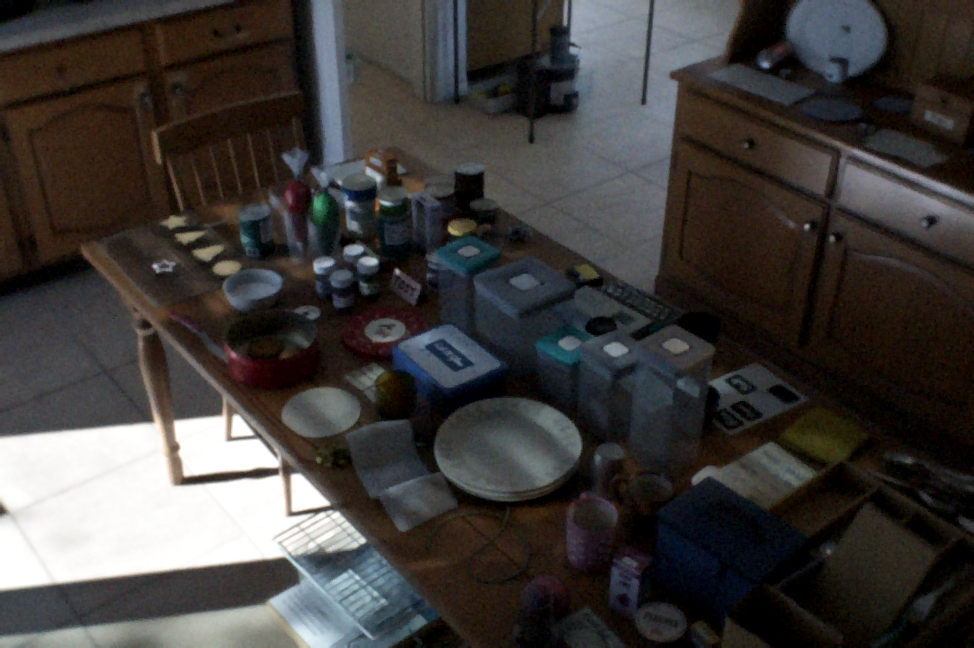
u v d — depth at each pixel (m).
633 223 4.414
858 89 3.422
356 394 2.273
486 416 2.170
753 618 1.632
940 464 3.252
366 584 2.560
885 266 3.155
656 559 1.839
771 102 3.334
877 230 3.141
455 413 2.161
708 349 1.969
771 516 1.786
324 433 2.169
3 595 2.815
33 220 3.786
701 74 3.511
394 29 5.507
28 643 2.692
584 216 4.458
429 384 2.221
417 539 1.939
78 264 4.068
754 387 2.301
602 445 2.015
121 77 3.780
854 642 1.661
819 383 3.518
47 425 3.364
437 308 2.535
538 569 1.884
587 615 1.802
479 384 2.222
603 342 2.124
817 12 3.525
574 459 2.054
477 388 2.224
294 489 3.143
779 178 3.368
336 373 2.331
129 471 3.198
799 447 2.131
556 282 2.308
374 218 2.782
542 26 5.588
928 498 2.008
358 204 2.736
